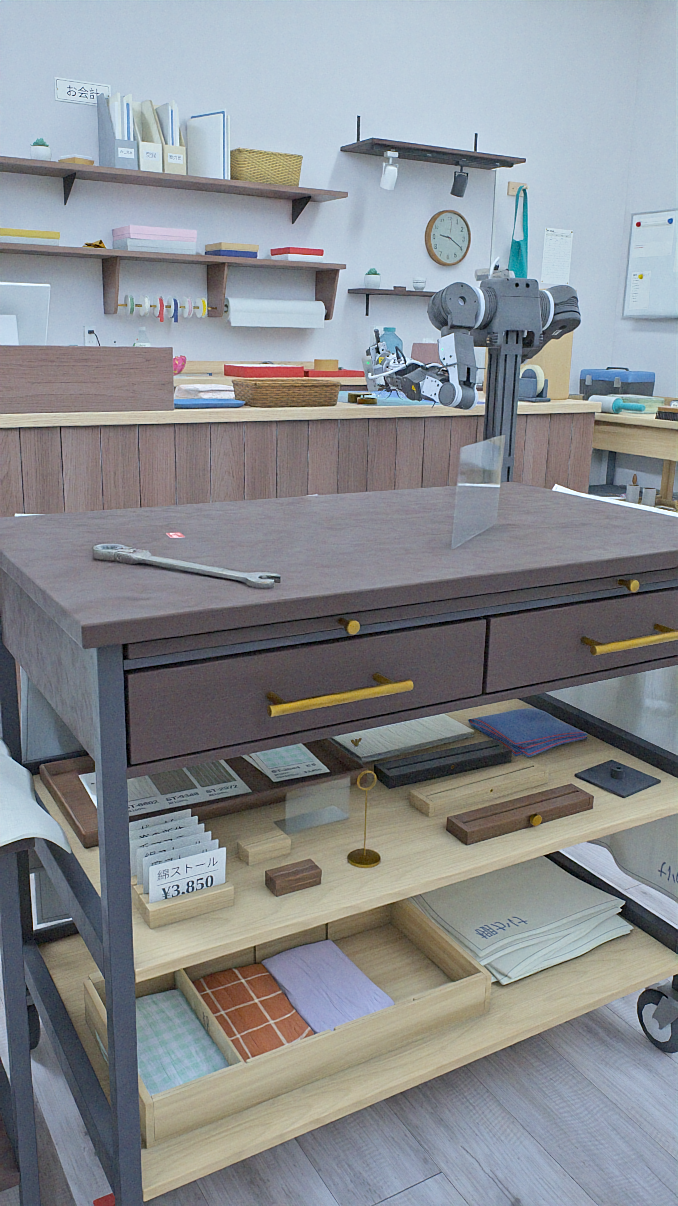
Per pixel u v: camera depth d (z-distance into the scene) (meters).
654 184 5.570
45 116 4.106
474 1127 1.420
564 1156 1.373
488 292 2.377
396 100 4.883
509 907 1.591
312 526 1.336
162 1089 1.187
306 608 0.986
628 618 1.251
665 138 5.470
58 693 1.092
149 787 1.392
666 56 5.403
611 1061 1.556
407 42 4.839
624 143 5.658
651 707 1.581
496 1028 1.345
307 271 4.861
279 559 1.139
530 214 5.447
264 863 1.214
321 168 4.770
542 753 1.553
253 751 1.015
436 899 1.599
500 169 5.281
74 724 1.044
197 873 1.103
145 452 2.541
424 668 1.103
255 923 1.090
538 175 5.412
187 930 1.075
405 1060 1.282
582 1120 1.437
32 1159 1.090
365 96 4.796
